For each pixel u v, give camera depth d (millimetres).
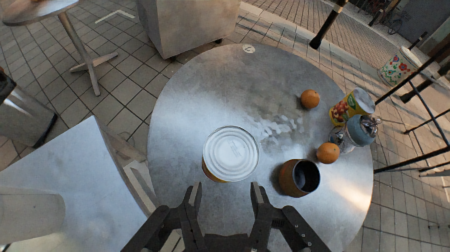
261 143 300
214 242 72
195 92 351
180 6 919
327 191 245
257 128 321
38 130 599
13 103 448
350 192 244
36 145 584
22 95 501
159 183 215
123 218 211
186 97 338
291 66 480
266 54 494
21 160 197
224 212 205
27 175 185
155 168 230
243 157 185
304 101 361
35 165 206
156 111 301
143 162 665
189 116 310
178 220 95
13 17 385
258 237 72
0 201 80
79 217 183
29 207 115
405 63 1539
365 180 263
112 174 260
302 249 66
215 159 177
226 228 188
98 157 272
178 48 1171
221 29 1363
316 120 360
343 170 278
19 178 174
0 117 380
